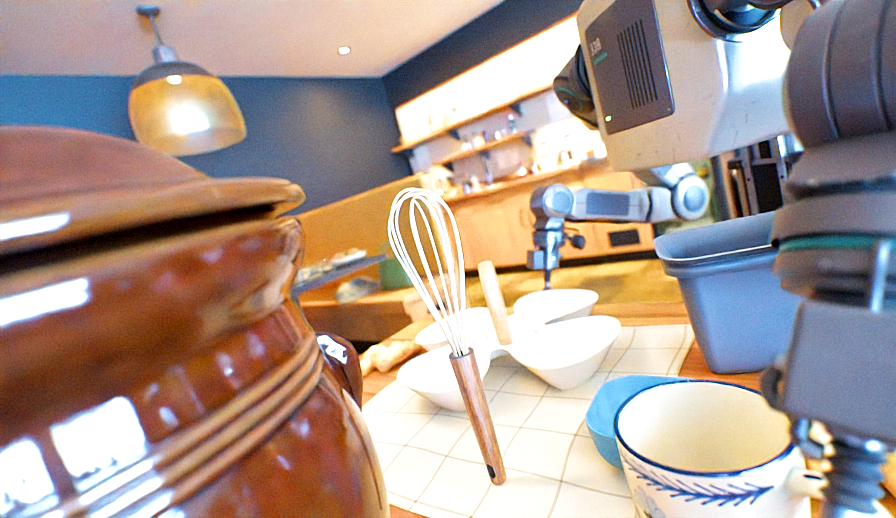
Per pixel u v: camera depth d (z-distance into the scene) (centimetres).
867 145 14.7
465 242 461.3
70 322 11.1
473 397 37.0
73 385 11.9
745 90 48.7
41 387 11.2
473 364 36.8
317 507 16.7
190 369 14.6
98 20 263.2
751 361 43.7
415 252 318.3
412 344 75.8
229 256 14.9
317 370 20.8
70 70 311.0
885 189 13.3
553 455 40.7
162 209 12.6
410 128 536.3
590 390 49.7
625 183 339.0
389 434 53.1
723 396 26.7
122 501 12.4
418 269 322.9
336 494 17.8
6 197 12.1
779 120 52.0
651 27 53.1
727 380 44.3
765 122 51.6
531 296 76.0
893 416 11.4
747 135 52.0
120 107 337.9
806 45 15.8
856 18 14.6
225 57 362.6
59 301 10.9
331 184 472.6
